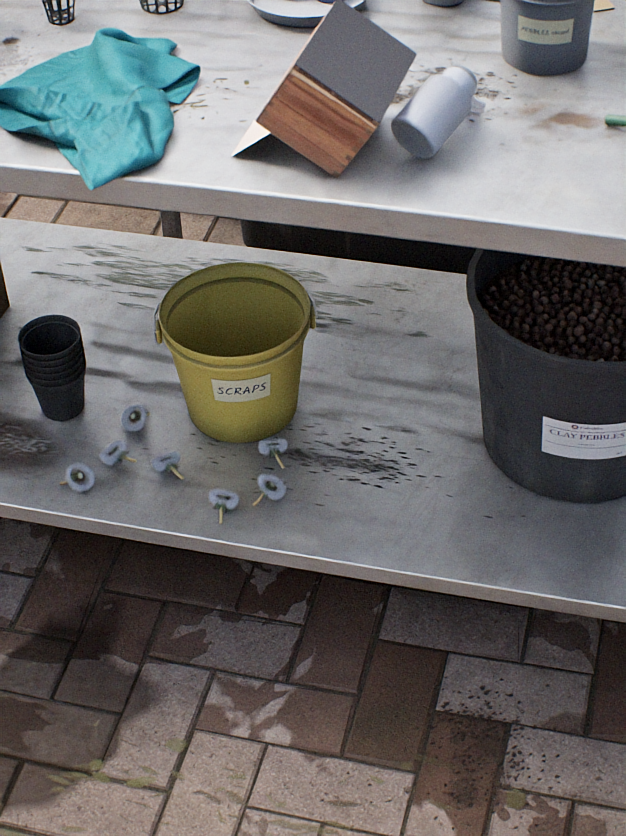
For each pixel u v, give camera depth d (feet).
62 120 5.587
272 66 5.999
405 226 5.281
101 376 7.713
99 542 7.946
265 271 7.313
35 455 7.301
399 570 6.672
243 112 5.750
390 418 7.393
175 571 7.776
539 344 6.581
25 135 5.703
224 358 6.820
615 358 6.485
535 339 6.614
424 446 7.239
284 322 7.404
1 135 5.712
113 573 7.790
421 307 8.013
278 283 7.305
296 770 6.850
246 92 5.858
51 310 8.129
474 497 6.978
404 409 7.436
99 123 5.575
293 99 5.210
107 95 5.754
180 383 7.290
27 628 7.536
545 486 6.889
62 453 7.309
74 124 5.583
